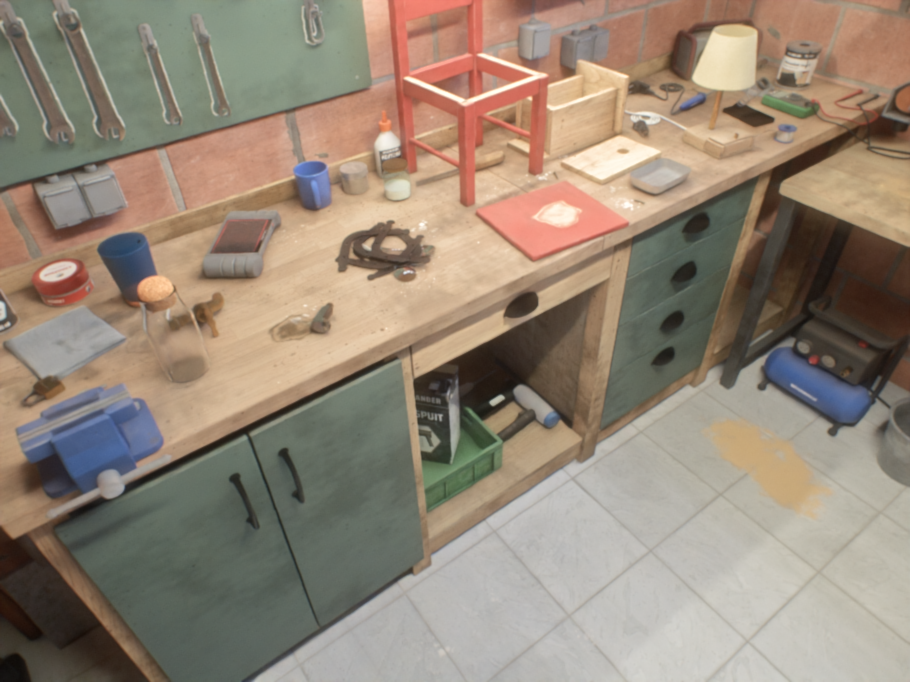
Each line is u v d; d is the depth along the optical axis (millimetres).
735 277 2010
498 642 1652
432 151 1558
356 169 1579
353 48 1486
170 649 1298
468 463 1790
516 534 1884
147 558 1130
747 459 2057
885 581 1744
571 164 1654
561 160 1705
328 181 1531
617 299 1655
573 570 1794
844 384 2085
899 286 2137
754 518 1899
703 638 1644
